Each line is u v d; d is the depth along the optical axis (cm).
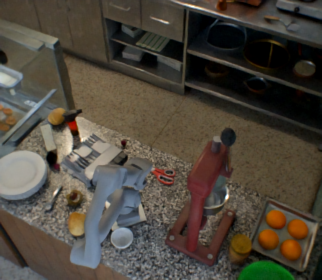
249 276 133.4
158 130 305.4
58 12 322.0
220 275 136.8
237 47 286.2
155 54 309.3
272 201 153.3
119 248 143.0
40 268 209.1
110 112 317.5
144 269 138.0
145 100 326.5
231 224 148.5
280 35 239.0
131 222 148.6
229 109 320.4
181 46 314.4
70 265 173.7
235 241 134.4
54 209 153.1
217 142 108.4
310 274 137.2
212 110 319.5
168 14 269.7
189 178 107.2
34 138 176.2
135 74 341.7
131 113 316.9
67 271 184.2
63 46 349.6
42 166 159.8
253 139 300.0
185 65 298.1
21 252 204.3
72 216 144.5
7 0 343.0
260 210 153.4
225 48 285.3
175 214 152.0
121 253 141.8
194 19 278.6
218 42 292.3
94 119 312.4
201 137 301.0
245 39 288.2
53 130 179.4
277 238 142.6
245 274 132.3
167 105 322.9
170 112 317.9
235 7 254.7
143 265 139.0
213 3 257.6
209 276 136.6
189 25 273.9
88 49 336.0
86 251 108.0
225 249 143.0
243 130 305.8
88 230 108.0
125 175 127.3
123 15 290.2
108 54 331.4
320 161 286.9
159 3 267.0
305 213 149.8
